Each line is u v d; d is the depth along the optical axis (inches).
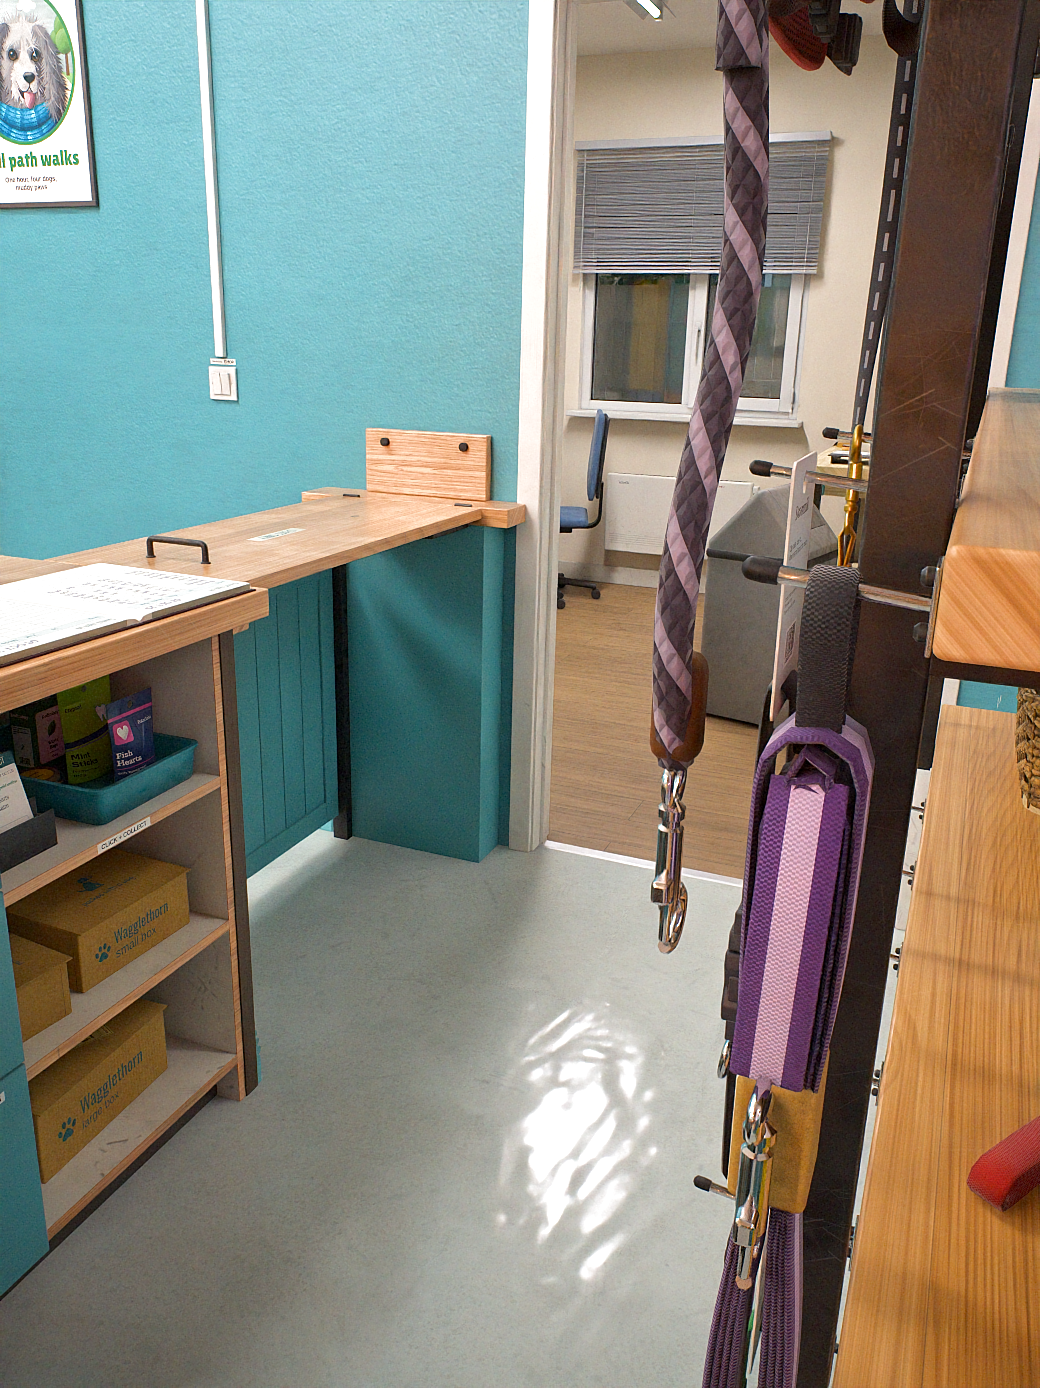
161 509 125.16
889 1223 22.58
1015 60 11.38
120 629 58.86
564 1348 60.32
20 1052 57.40
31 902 67.99
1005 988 30.97
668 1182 72.40
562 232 101.22
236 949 75.84
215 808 72.26
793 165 212.46
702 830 124.56
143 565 75.36
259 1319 61.62
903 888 103.16
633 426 238.18
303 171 107.47
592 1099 80.11
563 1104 79.51
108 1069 69.91
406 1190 71.16
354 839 120.20
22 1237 59.41
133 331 120.10
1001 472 15.96
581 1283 64.50
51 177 118.41
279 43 104.89
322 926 102.47
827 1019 11.93
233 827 73.31
